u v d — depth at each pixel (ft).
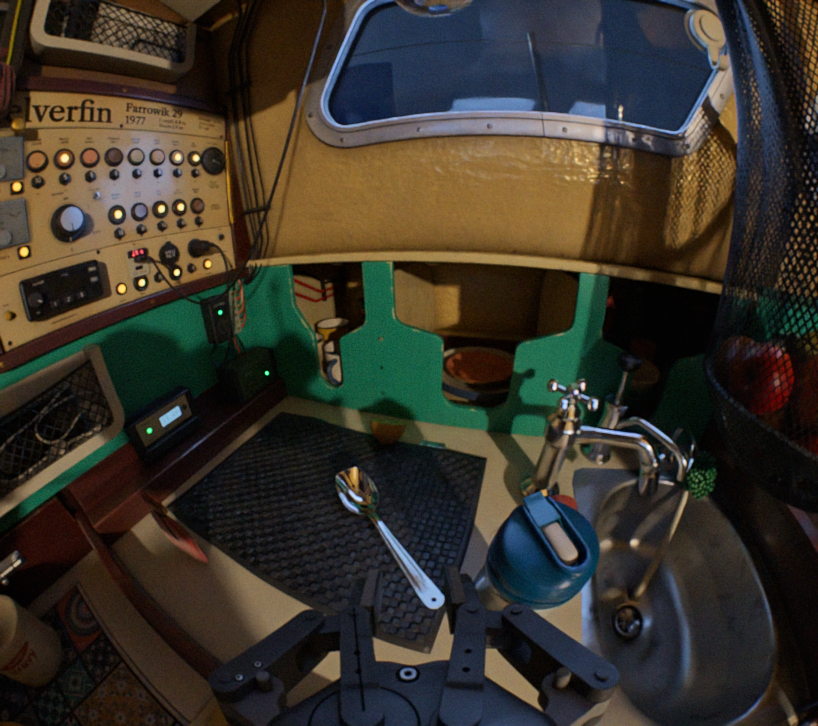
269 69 1.144
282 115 1.287
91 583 0.644
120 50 0.593
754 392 0.341
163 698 0.342
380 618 0.664
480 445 1.447
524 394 1.384
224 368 1.662
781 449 0.231
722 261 0.747
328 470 1.359
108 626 0.504
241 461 1.409
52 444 0.710
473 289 2.708
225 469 1.344
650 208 0.858
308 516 1.092
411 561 0.852
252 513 1.090
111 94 0.703
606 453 1.127
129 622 0.558
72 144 0.647
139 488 0.987
